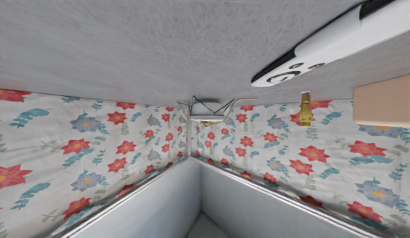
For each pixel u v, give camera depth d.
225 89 0.201
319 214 0.332
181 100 0.346
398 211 0.262
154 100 0.349
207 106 0.290
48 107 0.257
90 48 0.080
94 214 0.320
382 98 0.147
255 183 0.465
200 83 0.165
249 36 0.067
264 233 0.775
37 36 0.068
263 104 0.450
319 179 0.348
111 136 0.370
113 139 0.377
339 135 0.323
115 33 0.065
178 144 0.722
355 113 0.179
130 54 0.088
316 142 0.352
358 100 0.175
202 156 0.740
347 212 0.315
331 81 0.152
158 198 0.685
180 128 0.739
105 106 0.356
